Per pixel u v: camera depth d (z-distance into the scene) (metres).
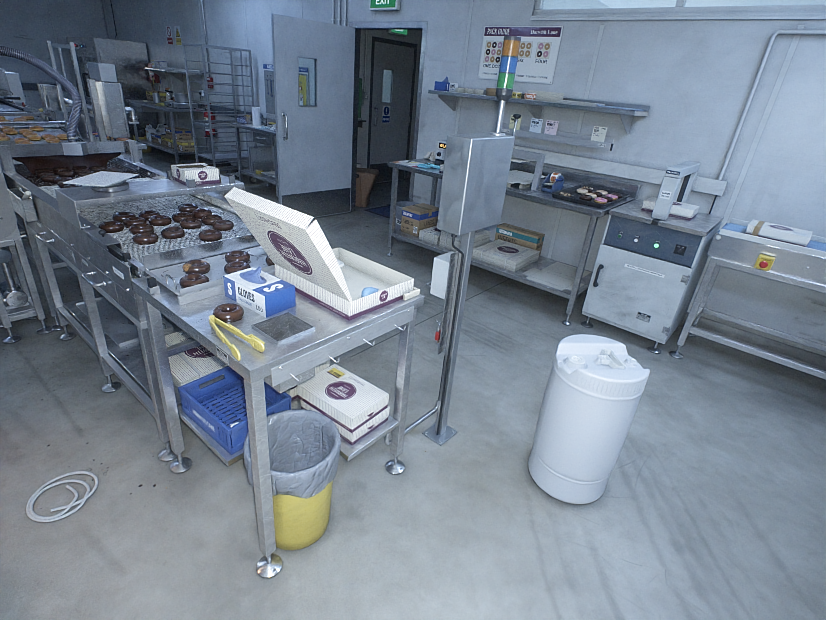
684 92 3.235
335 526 1.783
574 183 3.852
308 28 4.608
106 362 2.264
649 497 2.043
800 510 2.045
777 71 2.889
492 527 1.837
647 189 3.566
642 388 1.743
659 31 3.228
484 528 1.830
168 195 2.037
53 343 2.732
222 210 2.365
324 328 1.419
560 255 4.190
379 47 6.683
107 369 2.347
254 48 6.200
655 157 3.468
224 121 6.689
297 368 1.315
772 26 2.845
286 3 5.559
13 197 2.296
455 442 2.257
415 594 1.572
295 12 5.503
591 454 1.826
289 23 4.457
